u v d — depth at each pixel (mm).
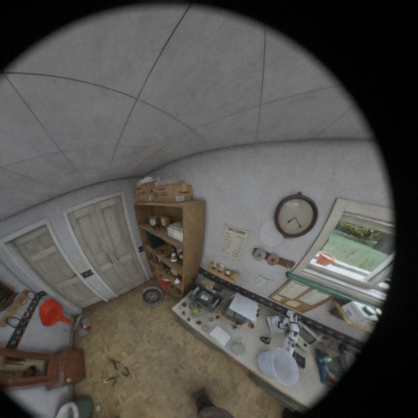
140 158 555
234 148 296
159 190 688
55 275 579
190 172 664
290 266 184
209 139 289
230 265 648
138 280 1745
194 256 788
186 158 616
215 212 644
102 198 942
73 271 831
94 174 538
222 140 267
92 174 516
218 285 807
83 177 475
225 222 599
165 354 447
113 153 350
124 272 1469
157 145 387
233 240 577
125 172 836
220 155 397
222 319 427
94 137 157
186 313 588
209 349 420
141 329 826
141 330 808
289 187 143
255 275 436
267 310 278
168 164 800
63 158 154
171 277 1156
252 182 321
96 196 881
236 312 310
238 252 558
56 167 168
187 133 263
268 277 332
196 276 1058
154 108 109
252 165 270
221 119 127
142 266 1715
